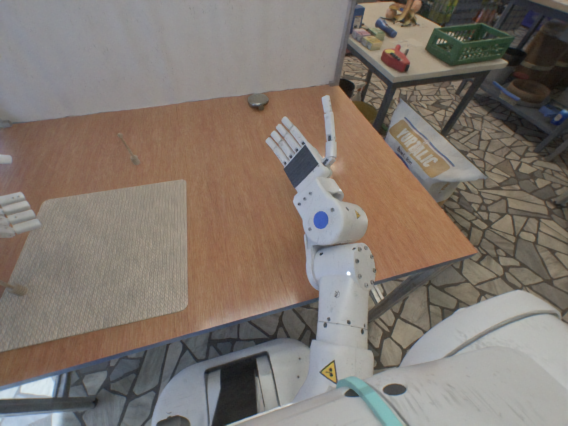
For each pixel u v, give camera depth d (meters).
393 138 1.226
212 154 0.790
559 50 2.149
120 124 0.879
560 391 0.100
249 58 0.915
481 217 1.578
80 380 1.034
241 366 0.773
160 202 0.663
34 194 0.679
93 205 0.654
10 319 0.482
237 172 0.742
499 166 1.869
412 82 1.190
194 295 0.520
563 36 1.685
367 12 1.653
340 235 0.384
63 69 0.793
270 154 0.794
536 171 1.843
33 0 0.661
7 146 0.798
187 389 0.717
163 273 0.544
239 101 0.983
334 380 0.319
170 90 0.924
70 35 0.733
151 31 0.774
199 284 0.534
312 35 0.908
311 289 0.531
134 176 0.726
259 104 0.939
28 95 0.822
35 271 0.542
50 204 0.654
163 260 0.562
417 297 1.263
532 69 2.302
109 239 0.593
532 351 0.116
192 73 0.902
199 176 0.730
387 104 1.253
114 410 0.977
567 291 1.294
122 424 0.952
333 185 0.448
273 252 0.583
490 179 1.784
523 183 1.765
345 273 0.386
